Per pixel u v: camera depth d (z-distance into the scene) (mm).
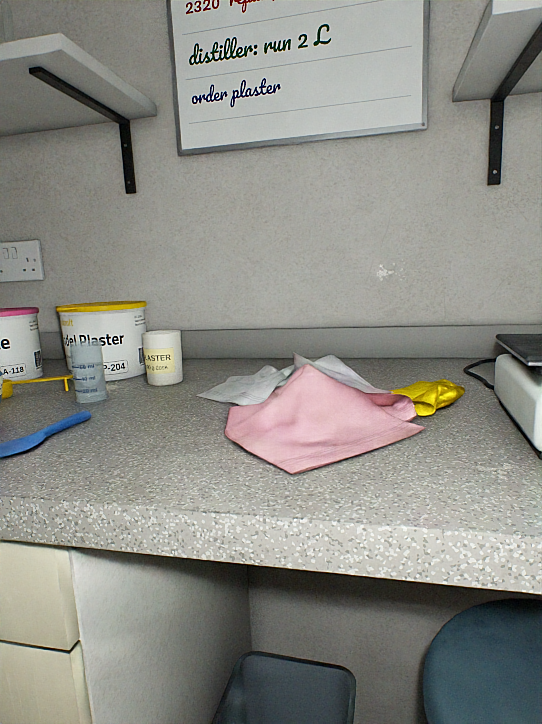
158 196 910
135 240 939
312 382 500
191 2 817
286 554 319
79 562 450
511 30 537
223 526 326
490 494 333
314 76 796
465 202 792
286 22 789
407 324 852
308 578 1000
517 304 804
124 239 944
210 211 893
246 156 858
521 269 792
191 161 882
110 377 770
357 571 310
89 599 465
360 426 481
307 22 782
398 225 823
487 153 770
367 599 979
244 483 368
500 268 799
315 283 875
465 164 781
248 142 842
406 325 853
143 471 400
